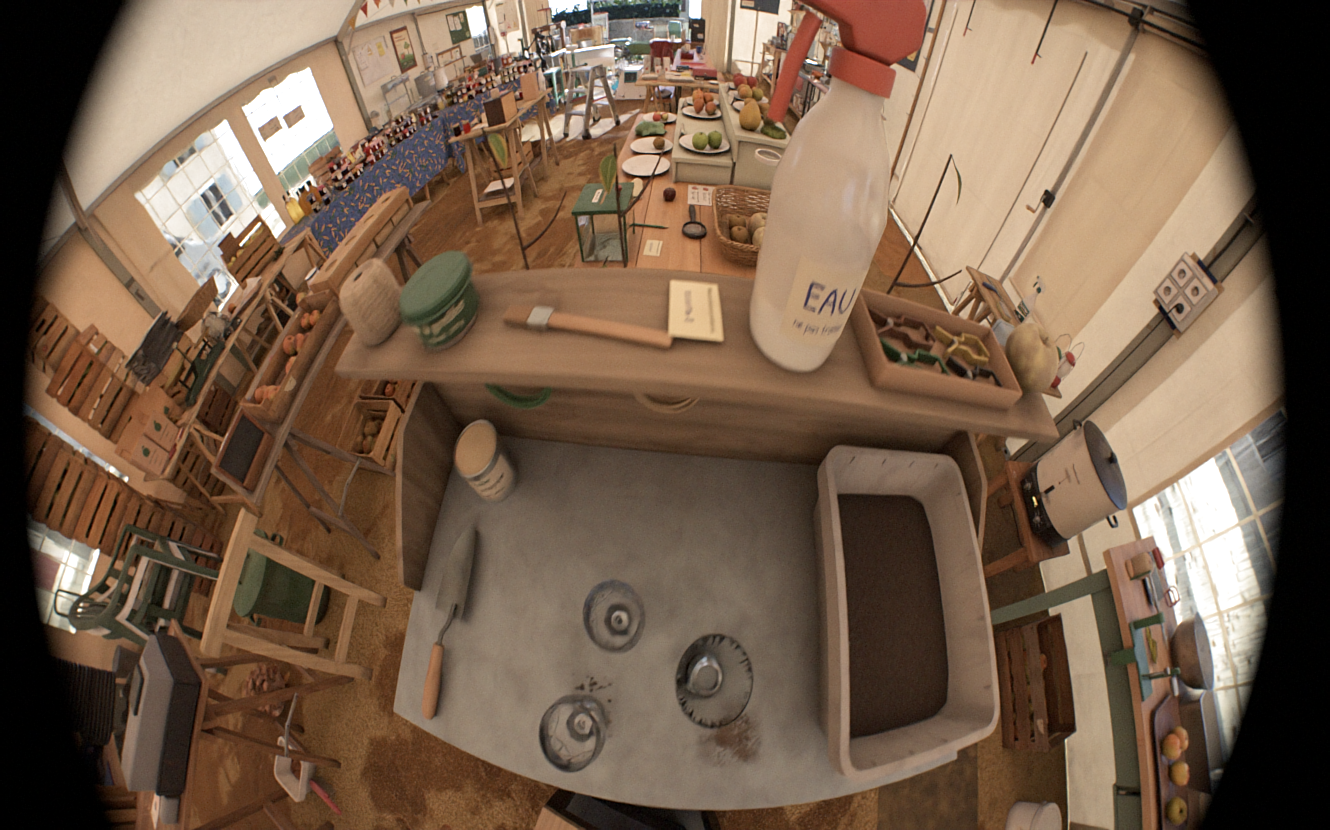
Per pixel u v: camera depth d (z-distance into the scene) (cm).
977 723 26.1
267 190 190.1
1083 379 85.5
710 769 37.2
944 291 205.8
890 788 78.9
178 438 69.1
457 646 44.7
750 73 608.1
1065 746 59.0
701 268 92.0
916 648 38.0
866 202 16.0
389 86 313.0
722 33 543.7
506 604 48.6
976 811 63.0
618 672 44.3
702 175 117.3
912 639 38.6
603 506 56.6
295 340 82.2
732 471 59.1
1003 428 25.5
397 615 114.1
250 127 141.8
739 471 59.0
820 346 25.3
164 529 66.8
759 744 38.4
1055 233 93.4
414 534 47.8
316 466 148.4
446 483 57.9
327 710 87.3
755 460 60.0
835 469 47.9
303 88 190.8
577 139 354.3
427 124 257.5
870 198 15.9
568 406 53.5
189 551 80.7
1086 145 58.9
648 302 32.6
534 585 50.2
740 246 84.3
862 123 13.8
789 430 51.9
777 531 53.7
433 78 383.4
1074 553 84.9
